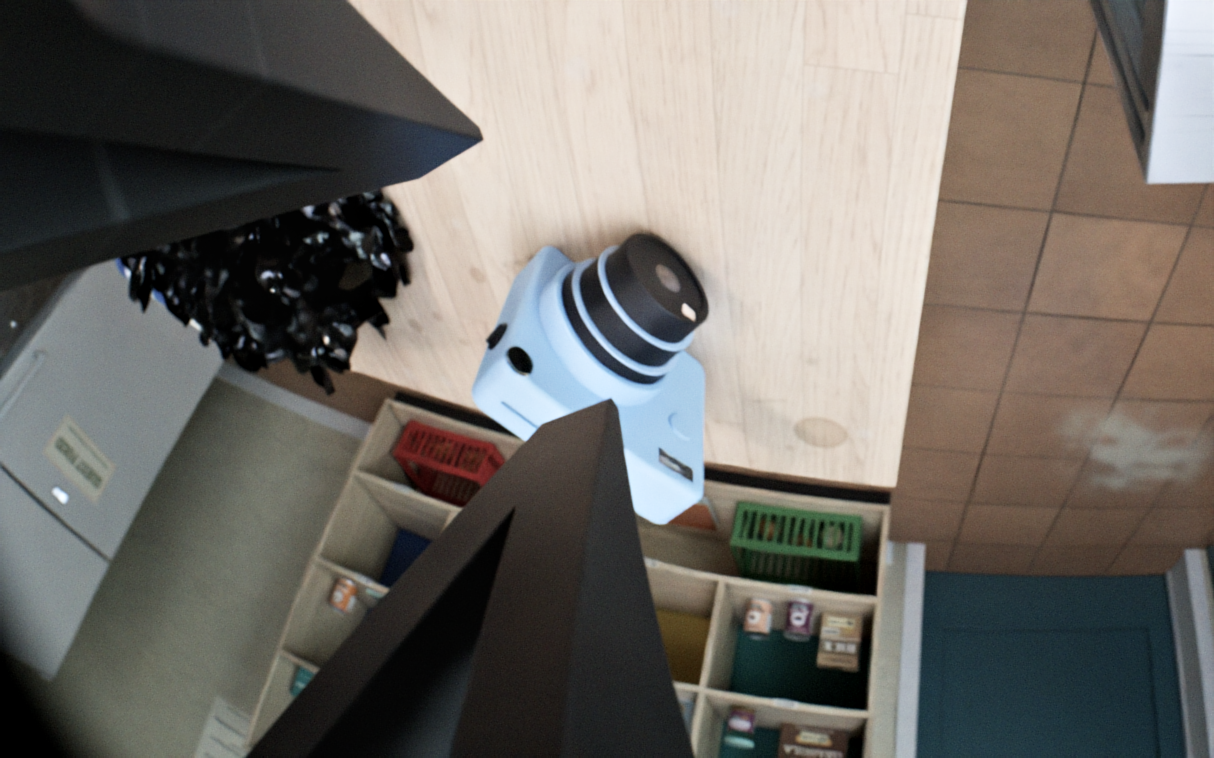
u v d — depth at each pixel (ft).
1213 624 7.369
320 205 1.143
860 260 1.333
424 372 1.656
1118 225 5.175
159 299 1.583
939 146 1.190
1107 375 6.122
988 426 6.567
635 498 1.155
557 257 1.324
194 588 4.788
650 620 0.164
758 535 7.480
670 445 1.229
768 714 5.452
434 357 1.609
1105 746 6.658
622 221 1.301
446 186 1.272
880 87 1.131
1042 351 5.947
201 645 4.288
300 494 6.508
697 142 1.196
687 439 1.283
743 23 1.073
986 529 7.778
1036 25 4.335
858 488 7.300
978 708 7.022
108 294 4.263
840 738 5.569
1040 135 4.768
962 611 8.026
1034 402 6.345
